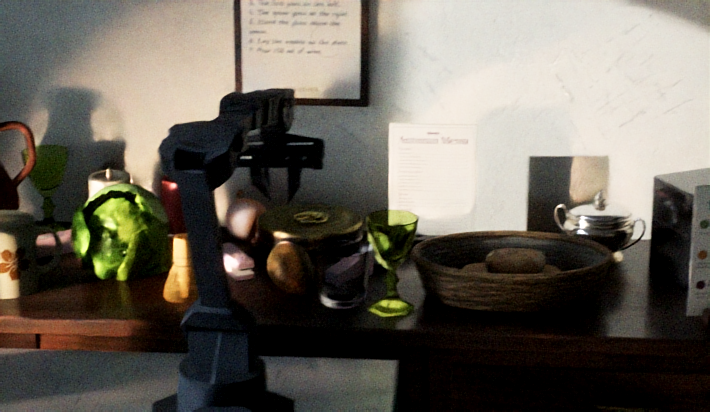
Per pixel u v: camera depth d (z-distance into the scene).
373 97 3.199
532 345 2.780
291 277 2.911
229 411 2.449
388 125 3.213
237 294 2.941
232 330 2.483
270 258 2.933
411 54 3.169
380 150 3.228
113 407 2.591
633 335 2.773
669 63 3.132
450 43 3.157
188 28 3.192
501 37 3.145
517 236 3.020
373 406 2.596
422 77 3.180
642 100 3.157
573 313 2.862
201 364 2.516
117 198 3.012
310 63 3.176
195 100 3.231
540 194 3.226
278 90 2.785
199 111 3.237
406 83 3.186
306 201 3.270
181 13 3.185
